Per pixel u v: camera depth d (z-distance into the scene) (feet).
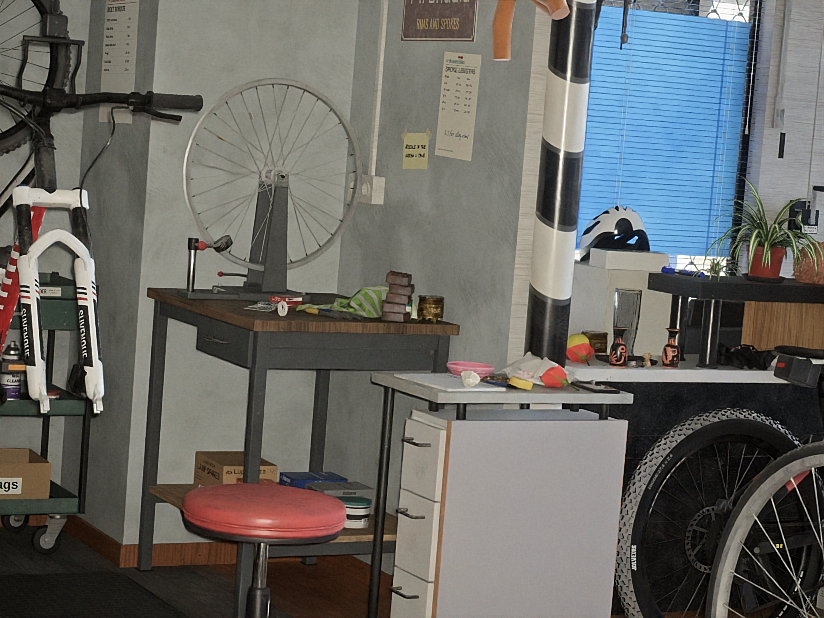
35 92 13.868
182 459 20.455
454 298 18.880
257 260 19.970
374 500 20.193
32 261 13.621
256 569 15.163
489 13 18.441
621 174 25.319
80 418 21.465
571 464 16.749
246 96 20.310
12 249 14.443
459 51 18.909
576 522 16.842
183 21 19.901
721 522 17.668
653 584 19.986
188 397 20.405
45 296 20.087
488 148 18.399
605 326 19.527
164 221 20.058
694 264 25.729
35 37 13.831
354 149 20.107
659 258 19.729
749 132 26.121
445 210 19.070
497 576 16.539
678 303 19.482
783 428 18.017
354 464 20.596
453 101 18.975
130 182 20.320
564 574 16.848
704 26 25.644
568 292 17.925
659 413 18.768
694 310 20.133
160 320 19.917
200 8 19.968
